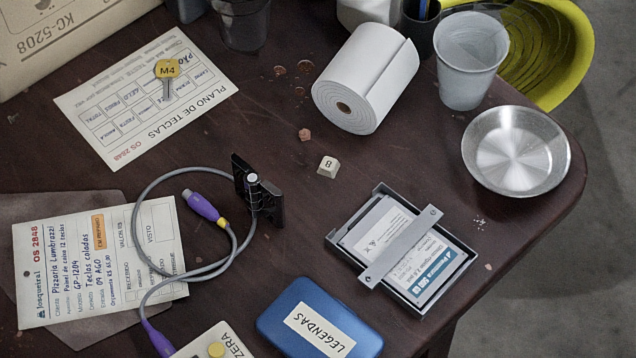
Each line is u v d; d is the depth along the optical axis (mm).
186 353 836
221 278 915
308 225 942
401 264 909
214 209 938
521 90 1542
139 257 922
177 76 1030
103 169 974
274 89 1022
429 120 1002
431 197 957
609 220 1569
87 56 1044
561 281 1516
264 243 933
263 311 898
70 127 999
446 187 962
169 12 1074
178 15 1053
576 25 1355
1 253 926
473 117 1003
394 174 970
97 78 1029
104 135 994
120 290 905
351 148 985
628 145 1639
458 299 903
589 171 1614
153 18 1070
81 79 1029
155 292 904
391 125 999
